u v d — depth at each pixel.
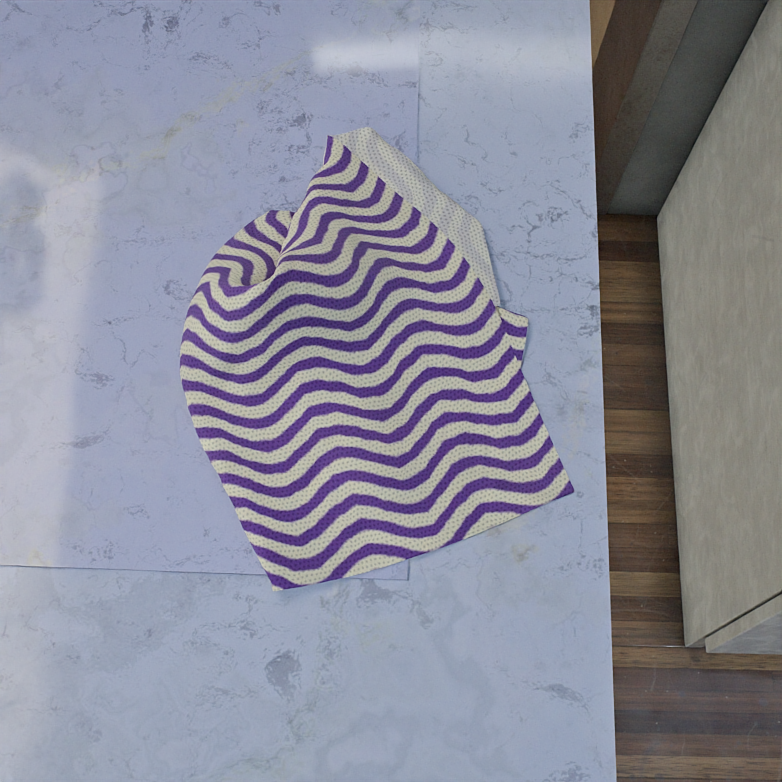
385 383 0.679
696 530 1.479
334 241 0.672
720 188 1.426
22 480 0.659
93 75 0.746
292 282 0.643
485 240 0.715
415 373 0.684
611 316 1.661
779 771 1.468
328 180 0.711
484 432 0.680
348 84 0.752
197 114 0.740
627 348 1.646
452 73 0.762
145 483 0.661
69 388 0.678
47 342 0.686
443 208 0.716
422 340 0.687
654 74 1.407
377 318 0.676
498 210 0.730
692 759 1.468
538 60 0.768
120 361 0.684
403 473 0.666
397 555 0.653
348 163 0.719
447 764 0.621
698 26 1.328
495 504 0.667
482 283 0.703
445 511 0.664
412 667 0.637
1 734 0.616
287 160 0.732
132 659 0.632
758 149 1.298
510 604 0.650
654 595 1.534
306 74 0.754
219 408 0.669
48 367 0.681
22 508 0.653
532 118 0.753
